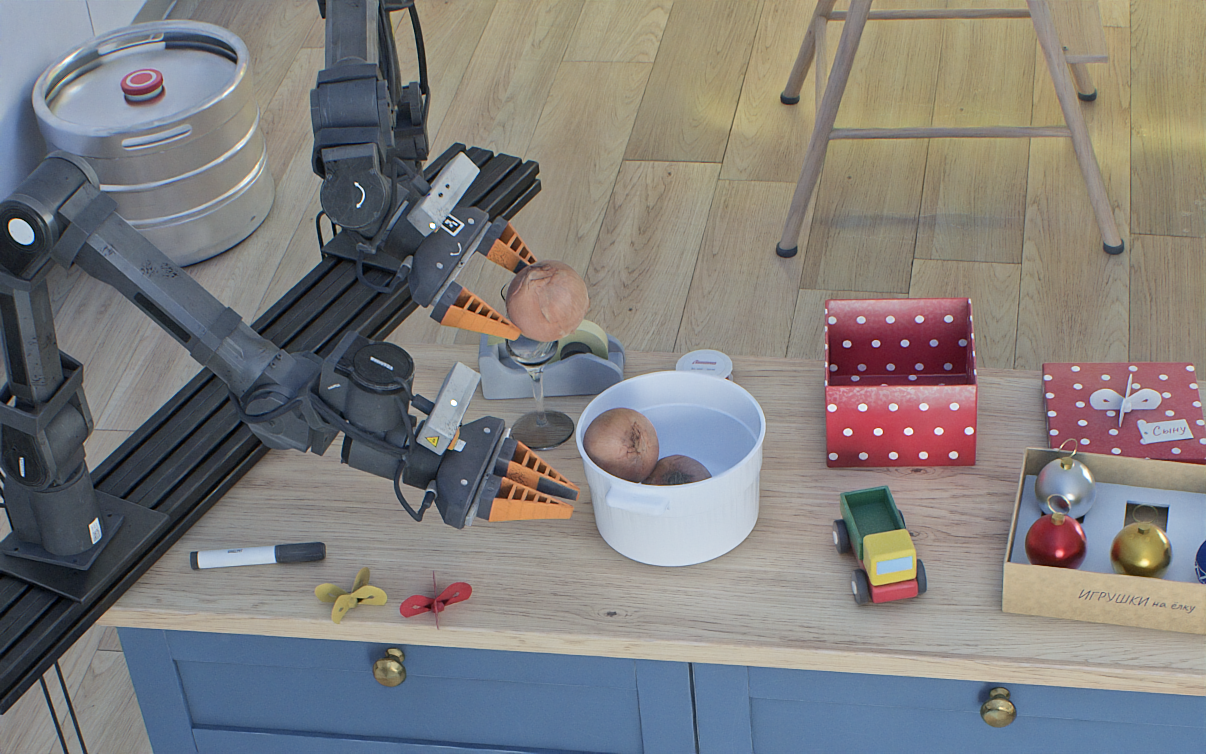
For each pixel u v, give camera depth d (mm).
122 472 2383
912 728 2264
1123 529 2164
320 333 2528
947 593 2223
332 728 2402
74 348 4108
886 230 4173
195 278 4232
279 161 4500
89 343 4115
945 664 2165
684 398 2337
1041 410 2409
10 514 2280
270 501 2395
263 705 2395
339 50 2153
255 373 2023
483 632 2236
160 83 4180
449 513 2008
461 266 2141
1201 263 4043
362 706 2371
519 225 4268
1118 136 4354
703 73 4616
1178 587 2126
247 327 2039
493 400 2486
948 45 4636
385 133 2105
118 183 4116
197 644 2337
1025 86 4504
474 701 2339
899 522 2221
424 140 2538
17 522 2284
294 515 2376
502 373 2461
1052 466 2227
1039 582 2163
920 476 2347
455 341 4025
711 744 2314
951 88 4514
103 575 2261
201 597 2298
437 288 2103
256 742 2425
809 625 2206
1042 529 2166
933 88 4518
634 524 2244
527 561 2299
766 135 4430
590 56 4698
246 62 4169
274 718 2406
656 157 4401
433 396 2499
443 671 2306
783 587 2245
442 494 2013
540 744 2366
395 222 2114
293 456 2445
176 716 2418
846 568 2258
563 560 2296
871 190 4269
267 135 4576
